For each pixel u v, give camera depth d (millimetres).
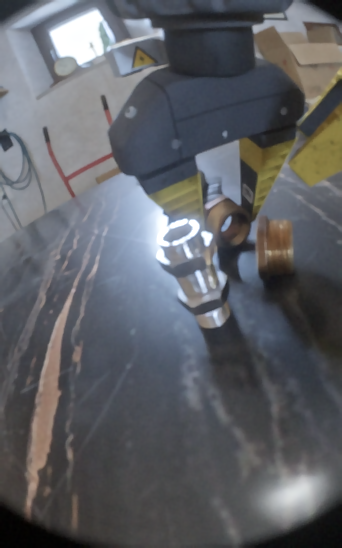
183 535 75
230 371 152
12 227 1651
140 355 191
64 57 1185
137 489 106
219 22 76
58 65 1220
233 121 138
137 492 104
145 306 234
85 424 154
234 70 105
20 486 114
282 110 141
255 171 197
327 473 76
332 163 115
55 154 1462
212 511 84
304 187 290
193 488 99
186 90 112
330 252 193
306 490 74
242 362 154
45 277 375
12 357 246
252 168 199
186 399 148
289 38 1153
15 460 136
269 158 183
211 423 129
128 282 275
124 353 198
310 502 67
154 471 114
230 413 130
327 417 102
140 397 160
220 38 88
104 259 339
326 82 1089
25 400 189
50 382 198
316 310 159
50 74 1358
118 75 146
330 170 119
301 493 74
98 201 591
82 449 137
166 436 131
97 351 211
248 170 205
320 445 91
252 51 100
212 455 112
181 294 181
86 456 132
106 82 1287
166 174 157
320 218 232
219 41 90
